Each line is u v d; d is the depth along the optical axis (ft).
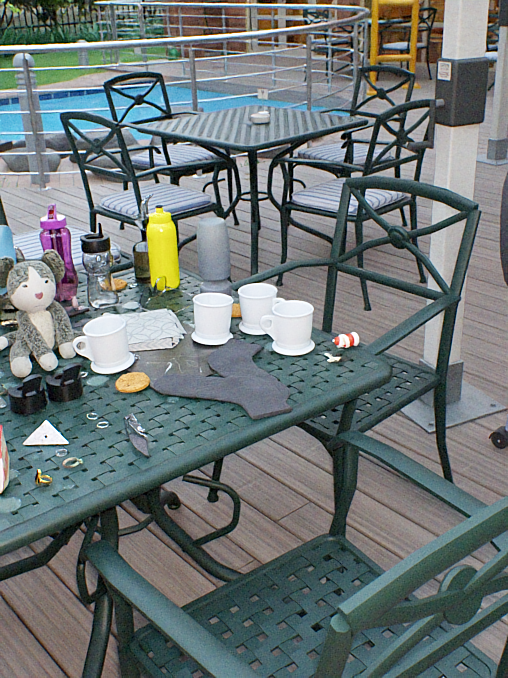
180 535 6.126
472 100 8.037
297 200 12.610
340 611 2.624
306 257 14.563
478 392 9.728
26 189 19.914
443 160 8.329
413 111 28.257
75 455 4.492
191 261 14.575
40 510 4.046
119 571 3.928
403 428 9.115
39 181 21.002
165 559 7.235
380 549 7.255
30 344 5.445
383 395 7.009
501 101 20.291
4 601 6.829
